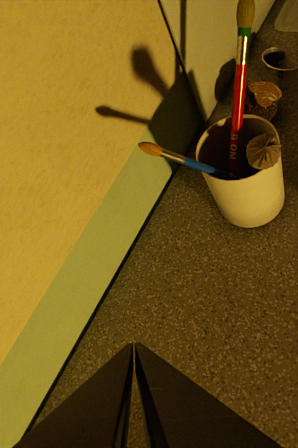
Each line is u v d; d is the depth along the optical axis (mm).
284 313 462
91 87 429
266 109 560
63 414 78
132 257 563
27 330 453
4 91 348
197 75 572
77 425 75
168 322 502
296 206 519
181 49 523
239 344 462
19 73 355
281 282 480
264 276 490
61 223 449
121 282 550
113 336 517
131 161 521
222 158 525
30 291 440
